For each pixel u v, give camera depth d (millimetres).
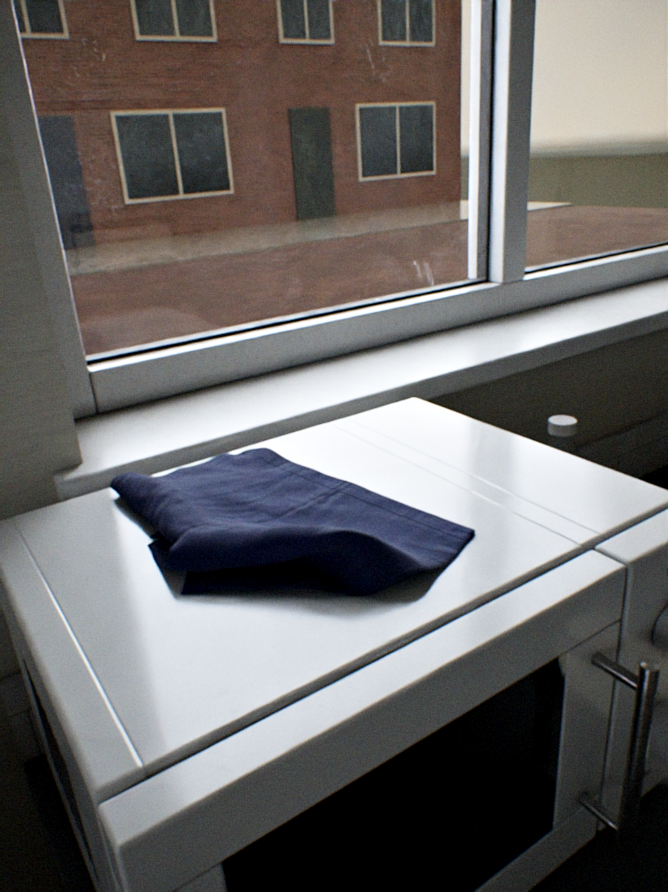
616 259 1197
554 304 1134
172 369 805
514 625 412
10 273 570
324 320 908
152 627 430
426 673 380
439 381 830
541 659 435
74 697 377
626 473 1140
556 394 1008
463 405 908
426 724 389
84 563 504
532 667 432
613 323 998
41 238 689
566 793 508
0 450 606
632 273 1227
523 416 982
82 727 356
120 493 584
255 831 337
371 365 882
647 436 1142
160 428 722
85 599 462
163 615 440
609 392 1079
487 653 401
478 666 400
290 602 444
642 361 1103
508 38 935
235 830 329
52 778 666
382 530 516
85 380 754
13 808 716
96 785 323
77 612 449
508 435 672
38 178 672
